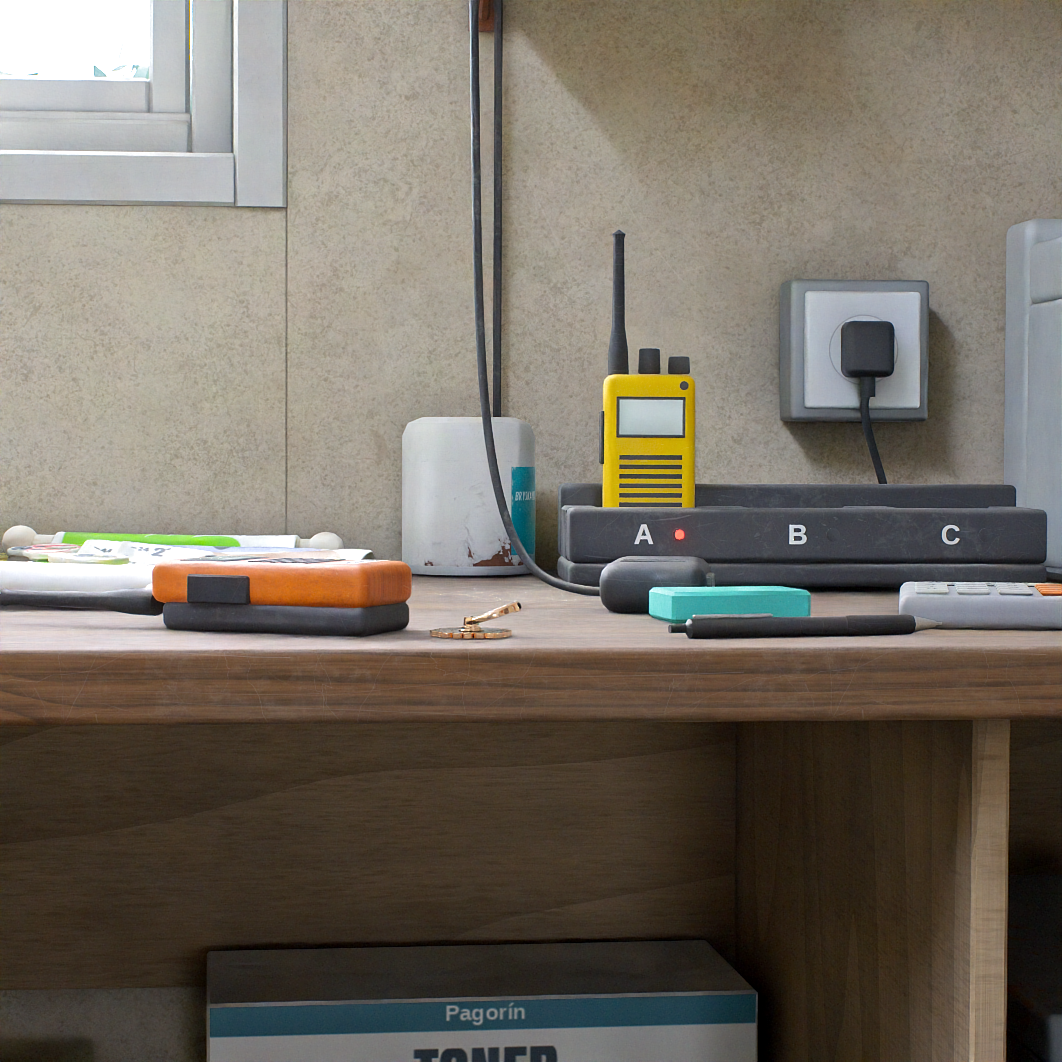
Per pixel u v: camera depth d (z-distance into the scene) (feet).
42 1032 5.917
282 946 5.888
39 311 5.855
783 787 5.386
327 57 5.898
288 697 3.641
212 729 5.854
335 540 5.502
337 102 5.904
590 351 5.983
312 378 5.922
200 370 5.896
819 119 6.015
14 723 3.608
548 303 5.969
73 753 5.826
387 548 5.953
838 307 5.847
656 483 5.176
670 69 5.976
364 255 5.923
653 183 5.982
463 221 5.942
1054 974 4.357
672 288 5.996
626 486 5.171
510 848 5.932
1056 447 5.449
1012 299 5.784
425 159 5.928
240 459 5.913
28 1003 5.912
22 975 5.833
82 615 4.331
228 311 5.897
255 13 5.865
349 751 5.887
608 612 4.460
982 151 6.056
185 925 5.865
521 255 5.959
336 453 5.934
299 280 5.911
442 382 5.952
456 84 5.929
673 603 4.168
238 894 5.874
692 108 5.985
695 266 5.999
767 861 5.568
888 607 4.626
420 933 5.919
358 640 3.808
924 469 6.071
